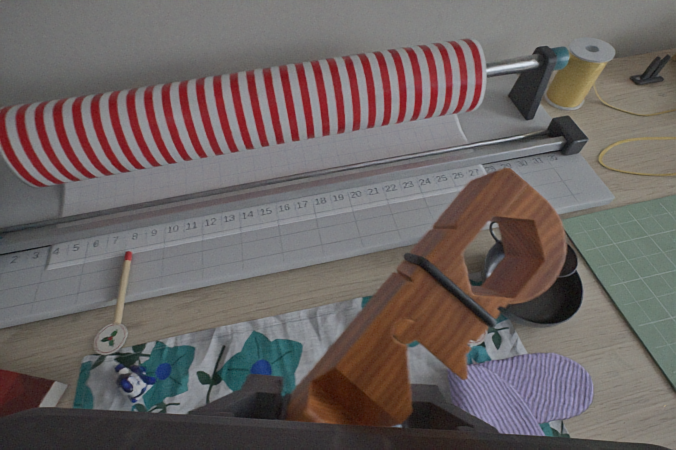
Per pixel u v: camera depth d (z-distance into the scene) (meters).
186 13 0.507
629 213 0.501
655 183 0.532
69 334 0.435
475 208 0.134
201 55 0.560
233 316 0.441
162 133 0.444
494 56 0.674
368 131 0.567
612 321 0.422
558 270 0.134
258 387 0.140
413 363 0.403
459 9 0.585
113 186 0.529
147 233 0.486
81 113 0.429
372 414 0.137
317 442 0.094
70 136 0.430
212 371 0.405
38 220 0.504
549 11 0.621
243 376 0.401
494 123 0.581
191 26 0.523
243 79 0.450
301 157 0.550
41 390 0.378
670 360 0.394
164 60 0.554
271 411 0.137
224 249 0.468
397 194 0.508
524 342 0.412
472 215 0.133
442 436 0.100
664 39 0.726
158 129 0.441
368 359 0.132
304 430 0.099
